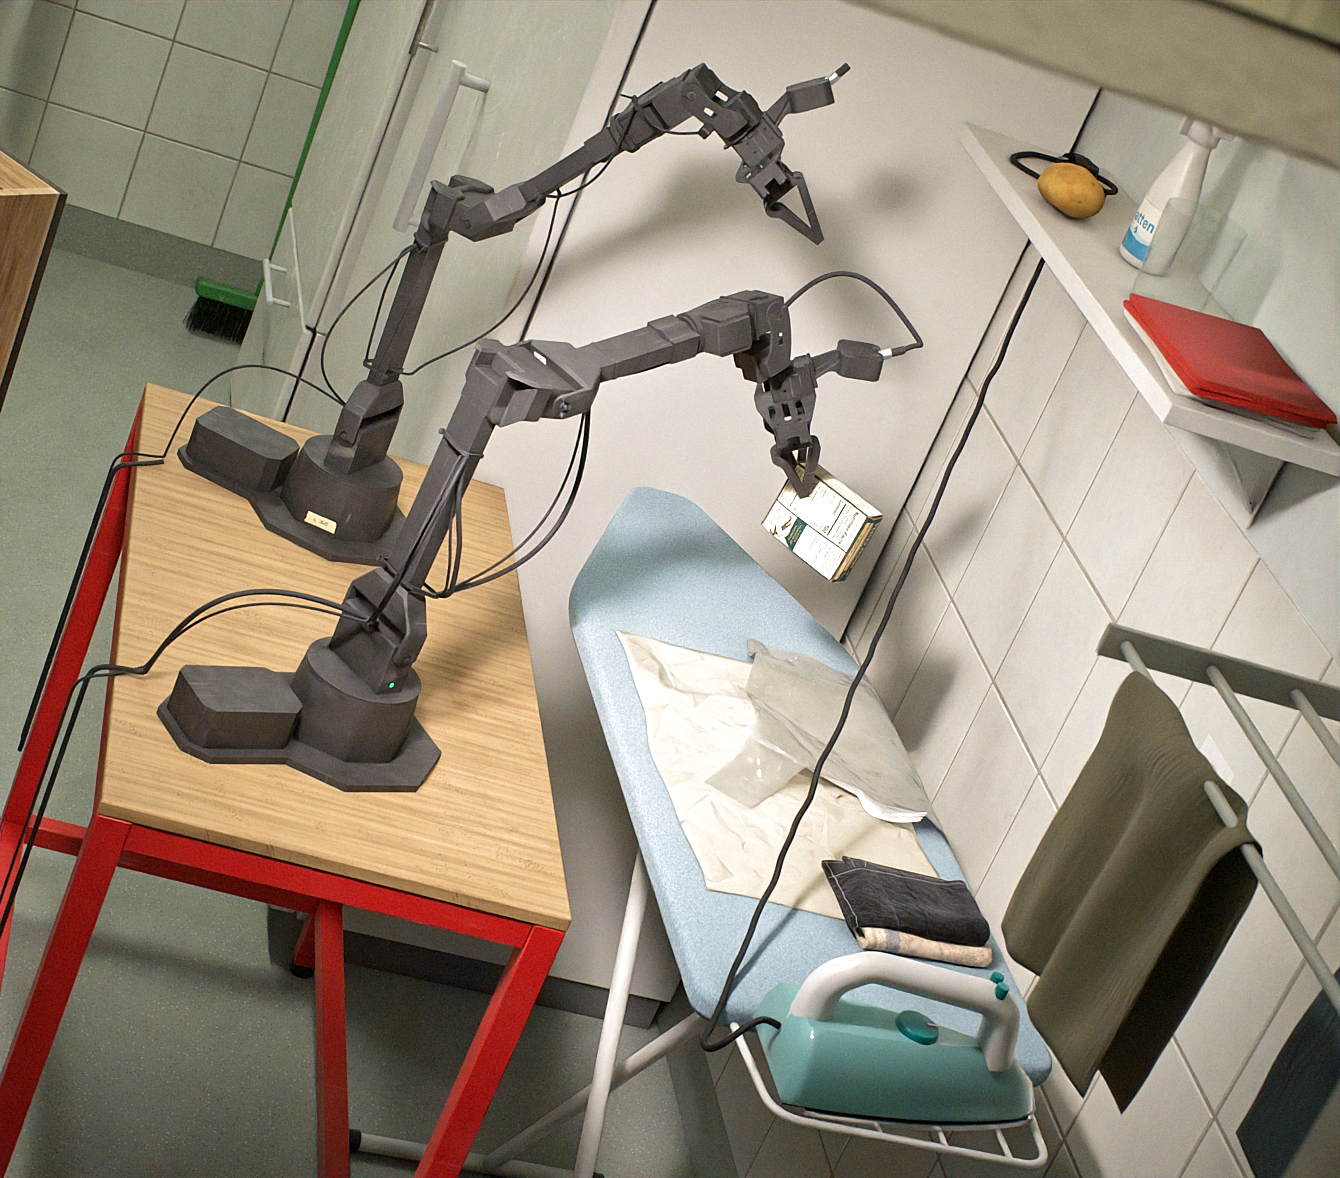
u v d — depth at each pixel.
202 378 5.516
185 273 5.882
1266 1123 2.064
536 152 3.534
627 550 3.341
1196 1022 2.704
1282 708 2.704
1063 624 3.193
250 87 5.708
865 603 3.770
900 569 3.686
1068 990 2.065
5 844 3.655
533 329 3.508
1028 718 3.216
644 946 3.999
